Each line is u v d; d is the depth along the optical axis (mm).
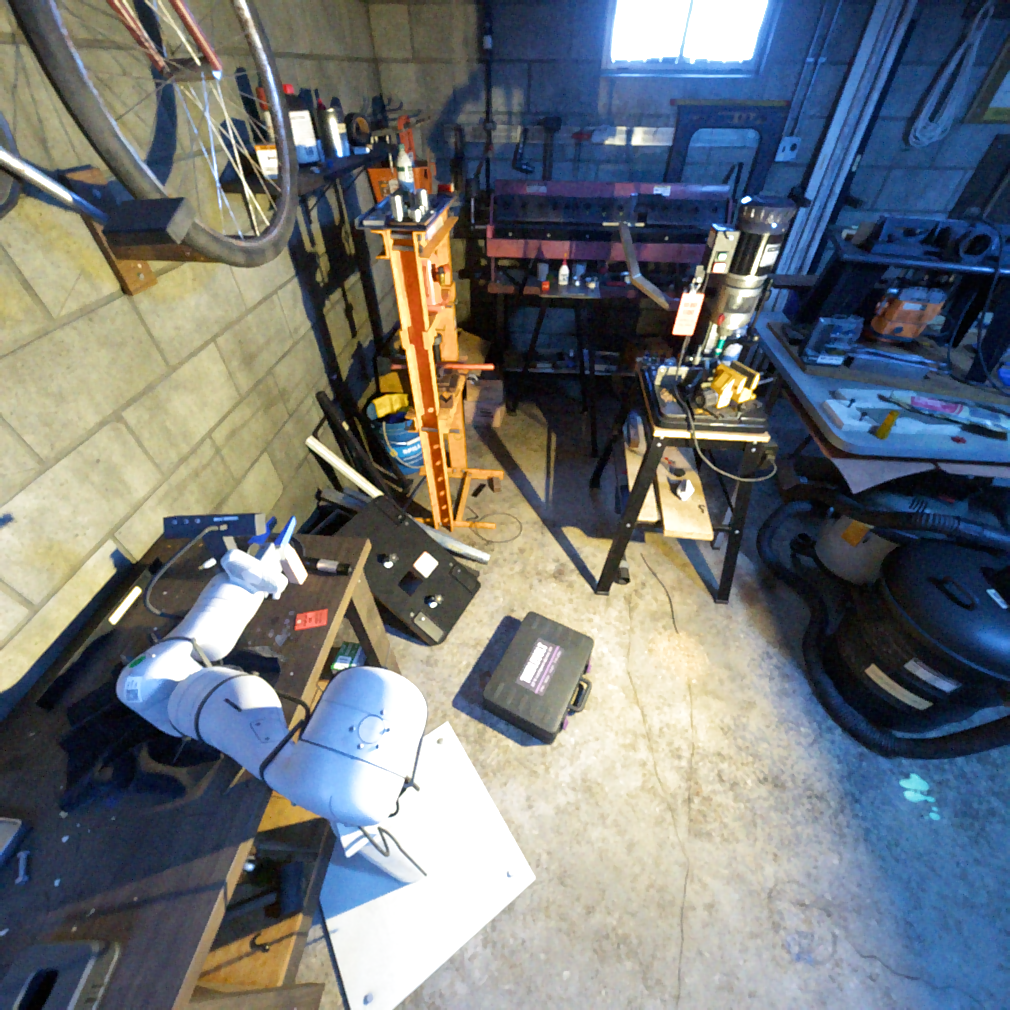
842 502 1727
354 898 1255
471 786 1453
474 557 2109
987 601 1259
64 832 717
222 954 1016
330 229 1976
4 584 838
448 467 2575
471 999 1128
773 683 1717
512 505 2410
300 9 1651
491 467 2640
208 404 1317
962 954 1191
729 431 1517
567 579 2062
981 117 2300
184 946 625
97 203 940
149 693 483
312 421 1924
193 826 724
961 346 1715
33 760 791
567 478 2573
